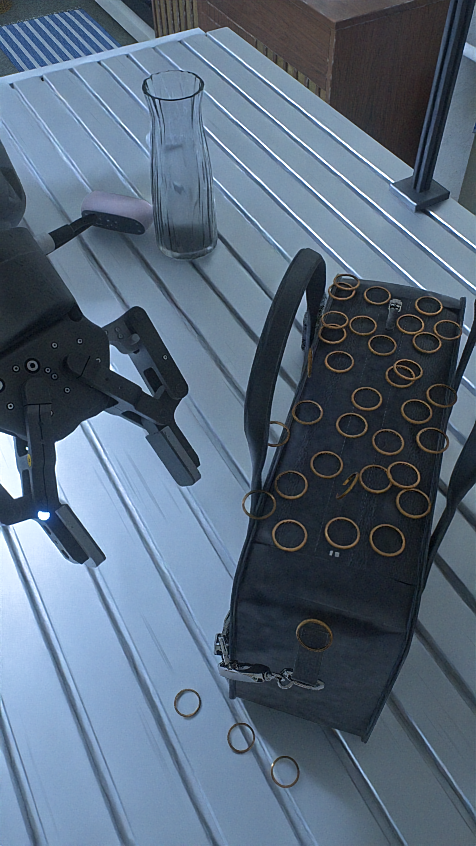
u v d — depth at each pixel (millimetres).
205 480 645
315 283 475
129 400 362
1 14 3307
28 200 936
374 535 391
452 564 587
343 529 393
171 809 475
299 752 496
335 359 479
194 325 781
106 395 363
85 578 584
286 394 710
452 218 895
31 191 949
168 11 2363
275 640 409
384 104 1817
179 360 743
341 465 419
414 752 495
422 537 393
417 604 365
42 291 326
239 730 506
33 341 345
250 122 1057
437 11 1693
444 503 625
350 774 498
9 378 336
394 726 507
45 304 325
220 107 1093
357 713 451
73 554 345
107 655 543
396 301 504
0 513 324
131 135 1043
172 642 548
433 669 532
